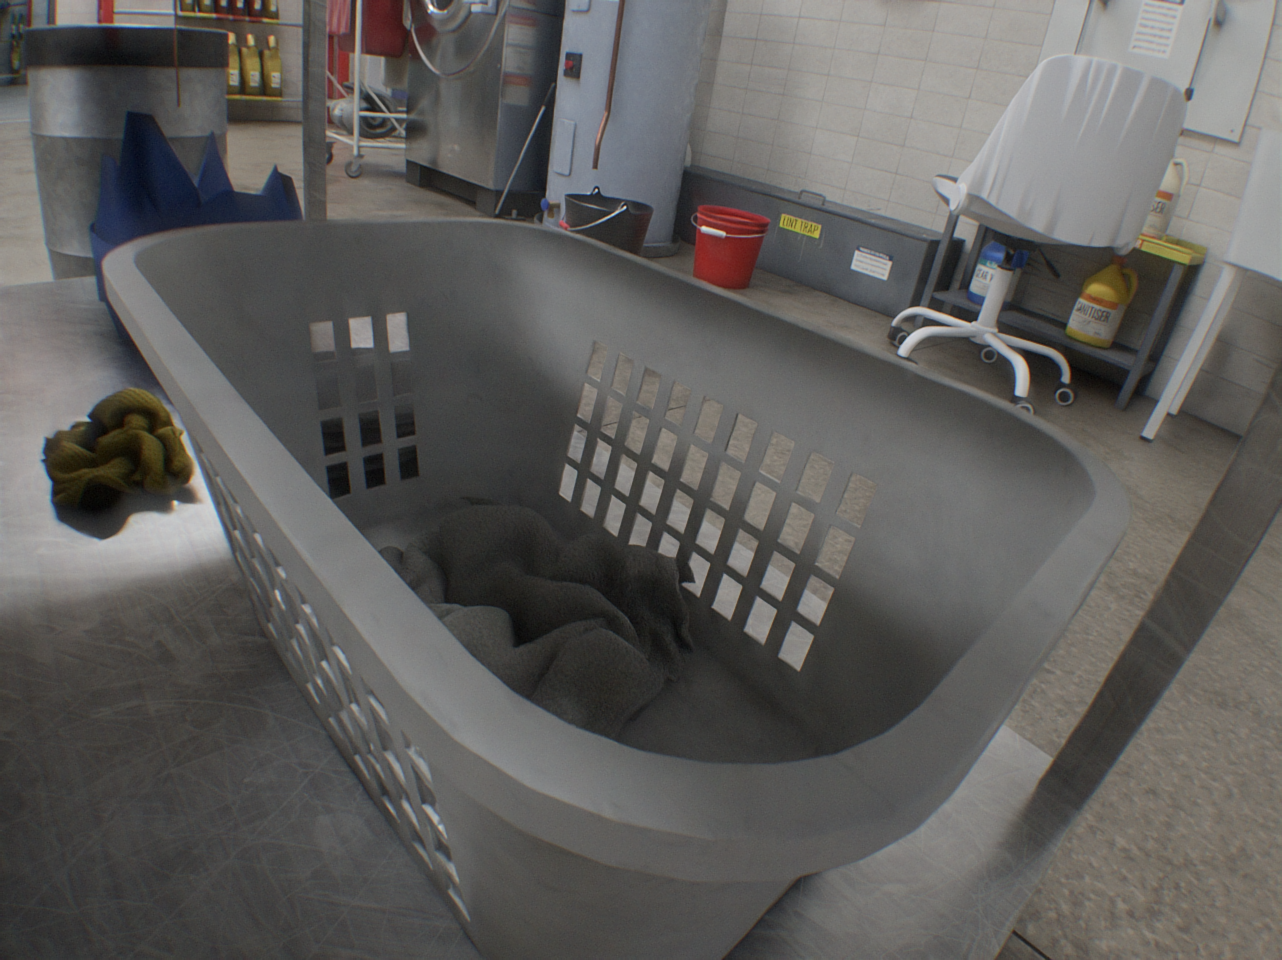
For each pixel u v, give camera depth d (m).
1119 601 1.122
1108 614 1.082
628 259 0.591
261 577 0.403
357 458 0.619
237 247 0.496
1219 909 0.620
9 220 2.090
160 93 1.144
